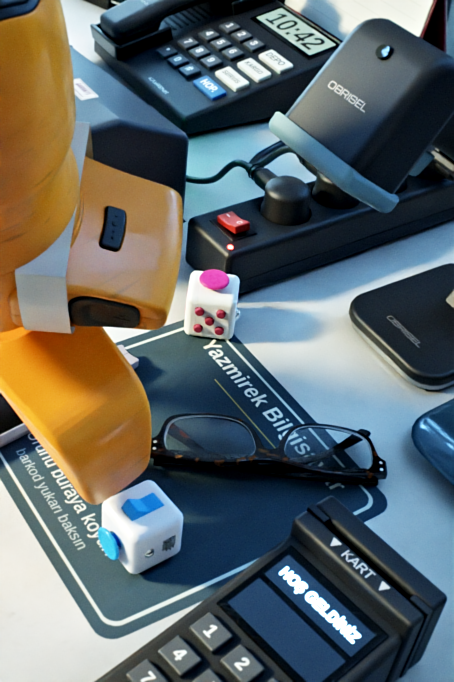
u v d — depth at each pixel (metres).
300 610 0.456
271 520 0.556
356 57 0.517
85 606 0.502
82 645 0.484
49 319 0.414
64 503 0.554
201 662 0.441
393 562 0.464
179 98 0.885
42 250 0.394
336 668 0.434
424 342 0.662
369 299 0.694
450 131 0.548
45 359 0.455
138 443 0.471
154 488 0.522
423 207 0.772
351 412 0.629
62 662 0.475
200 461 0.565
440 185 0.772
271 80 0.888
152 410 0.617
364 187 0.505
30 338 0.459
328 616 0.452
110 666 0.476
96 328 0.465
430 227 0.800
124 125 0.665
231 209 0.719
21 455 0.579
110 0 1.090
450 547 0.549
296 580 0.467
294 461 0.568
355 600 0.459
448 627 0.507
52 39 0.319
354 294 0.723
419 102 0.493
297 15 0.965
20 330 0.470
